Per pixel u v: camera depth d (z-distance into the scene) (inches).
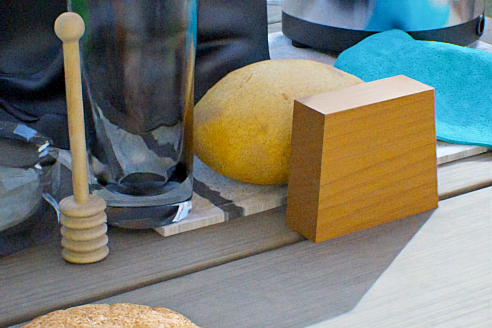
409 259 23.27
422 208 25.06
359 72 29.08
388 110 23.86
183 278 22.75
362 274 22.78
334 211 23.93
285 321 21.32
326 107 23.45
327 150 23.40
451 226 24.48
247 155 24.76
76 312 20.35
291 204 24.40
